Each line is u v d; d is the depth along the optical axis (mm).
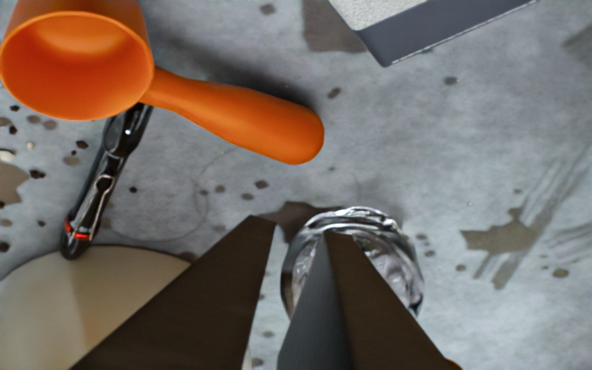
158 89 614
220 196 714
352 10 608
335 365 73
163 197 714
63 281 721
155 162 695
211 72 652
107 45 632
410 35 618
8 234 733
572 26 635
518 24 634
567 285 769
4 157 686
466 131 682
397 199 717
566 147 691
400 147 690
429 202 719
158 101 618
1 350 703
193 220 727
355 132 682
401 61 649
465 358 817
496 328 796
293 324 84
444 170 702
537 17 631
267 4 623
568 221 731
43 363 682
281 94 663
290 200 717
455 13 610
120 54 630
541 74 656
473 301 778
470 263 755
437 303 779
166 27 632
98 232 733
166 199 715
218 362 68
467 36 638
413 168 701
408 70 653
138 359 66
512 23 633
